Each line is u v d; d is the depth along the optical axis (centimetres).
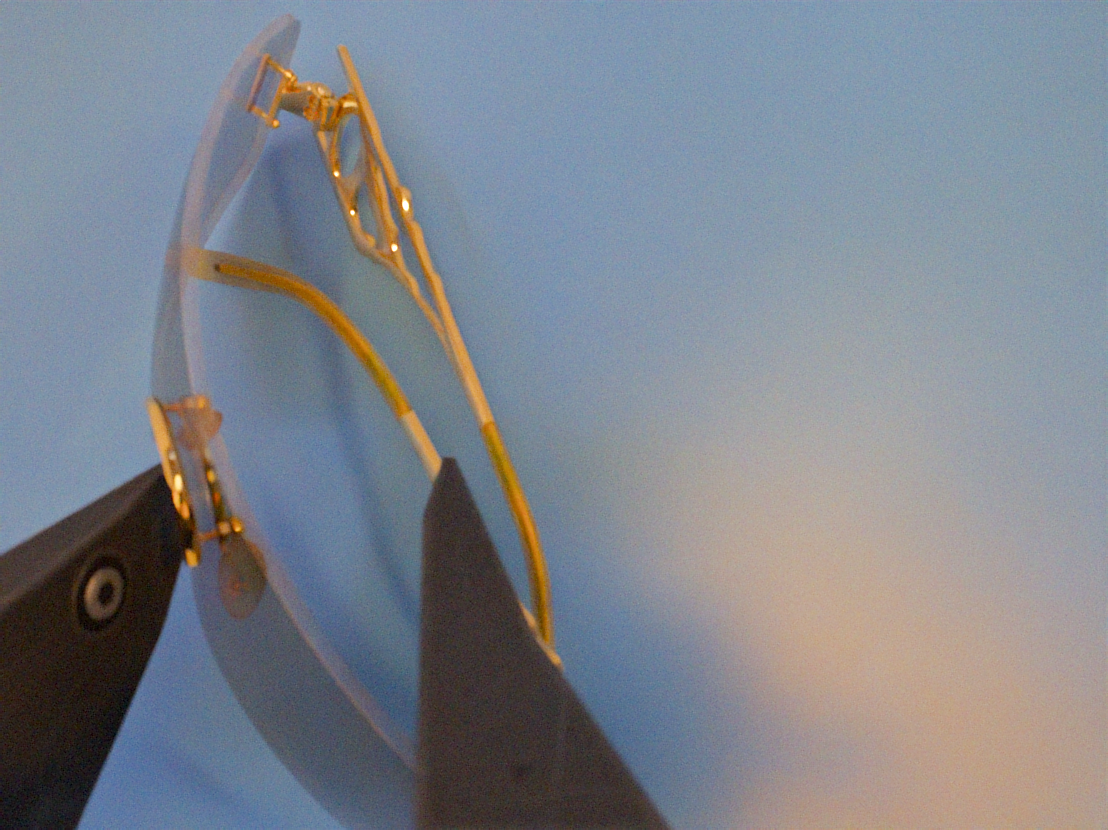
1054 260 13.0
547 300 14.5
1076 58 13.4
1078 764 12.0
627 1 15.0
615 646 13.4
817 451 13.3
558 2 15.2
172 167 16.3
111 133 16.7
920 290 13.3
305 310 15.3
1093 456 12.5
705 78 14.5
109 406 15.8
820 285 13.6
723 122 14.3
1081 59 13.4
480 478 14.2
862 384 13.3
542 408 14.2
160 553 10.3
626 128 14.6
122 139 16.6
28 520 15.8
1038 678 12.2
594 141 14.7
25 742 8.2
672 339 14.0
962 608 12.6
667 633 13.3
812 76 14.1
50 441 15.9
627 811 5.4
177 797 14.4
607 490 13.8
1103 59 13.3
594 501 13.8
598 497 13.8
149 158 16.4
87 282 16.3
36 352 16.3
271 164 15.9
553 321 14.4
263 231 15.7
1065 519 12.5
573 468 14.0
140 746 14.7
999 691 12.3
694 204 14.2
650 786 13.0
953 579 12.6
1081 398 12.7
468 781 5.7
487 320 14.6
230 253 15.8
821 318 13.5
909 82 13.8
